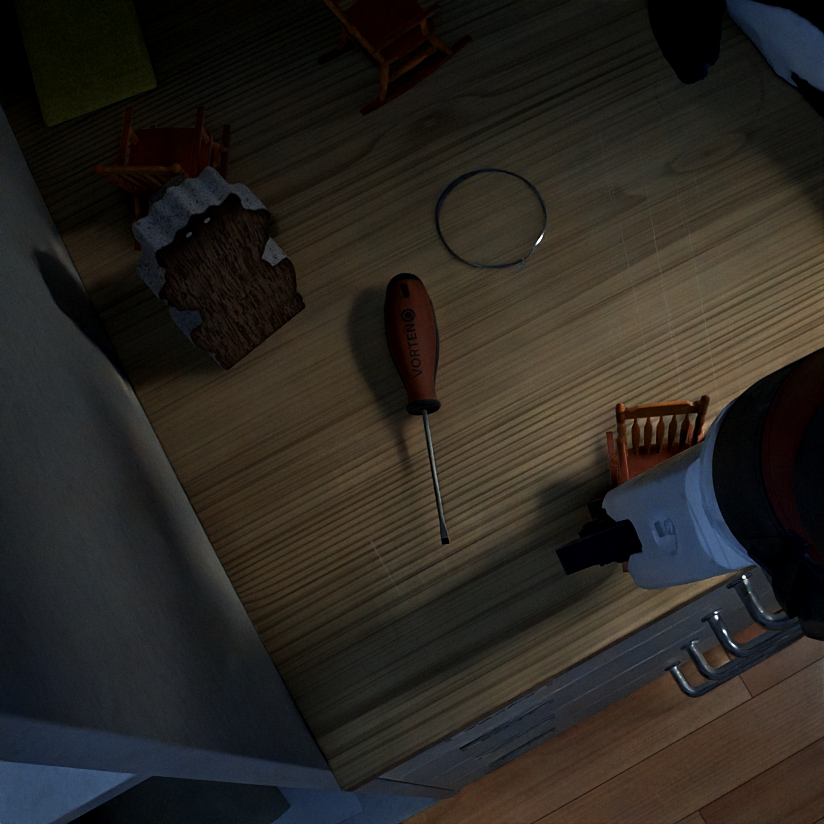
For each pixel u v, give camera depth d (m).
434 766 0.980
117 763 0.370
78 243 0.702
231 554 0.683
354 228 0.720
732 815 1.580
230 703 0.512
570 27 0.756
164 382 0.694
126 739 0.349
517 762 1.564
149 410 0.691
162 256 0.557
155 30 0.729
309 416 0.700
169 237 0.554
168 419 0.691
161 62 0.725
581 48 0.754
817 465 0.394
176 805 1.416
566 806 1.561
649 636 0.928
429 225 0.725
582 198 0.738
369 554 0.691
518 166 0.737
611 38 0.757
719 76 0.760
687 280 0.736
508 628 0.692
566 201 0.736
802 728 1.607
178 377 0.696
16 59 0.717
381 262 0.719
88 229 0.704
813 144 0.759
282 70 0.732
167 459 0.688
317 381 0.703
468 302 0.720
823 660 1.624
